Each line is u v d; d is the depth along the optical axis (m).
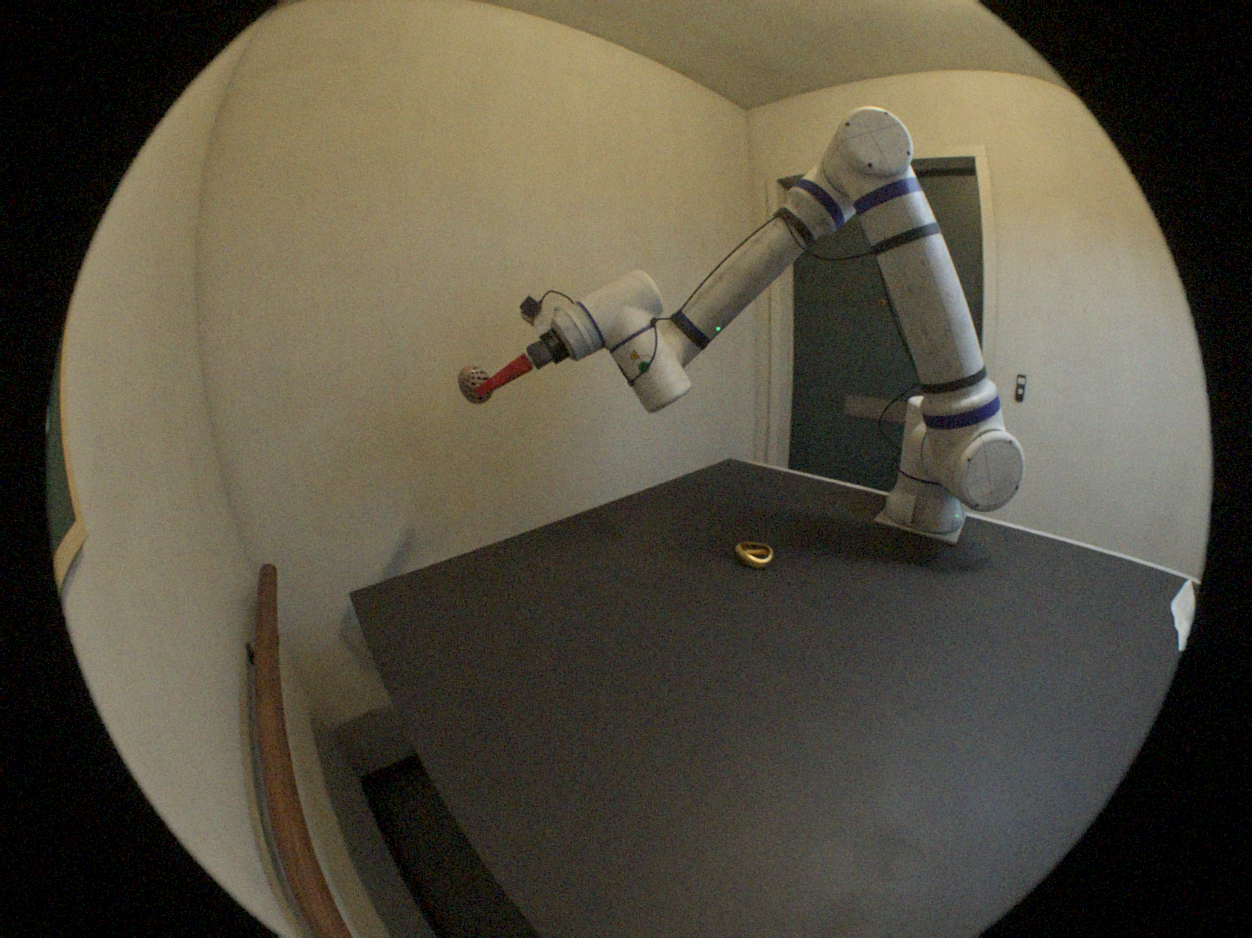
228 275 0.665
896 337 1.566
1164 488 0.732
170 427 0.444
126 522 0.254
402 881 0.741
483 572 0.813
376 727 1.104
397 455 1.045
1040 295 1.021
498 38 0.883
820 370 1.873
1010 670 0.438
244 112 0.534
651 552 0.876
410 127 0.839
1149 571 0.508
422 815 1.027
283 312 0.778
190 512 0.481
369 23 0.631
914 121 1.133
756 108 1.597
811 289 1.797
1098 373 0.915
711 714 0.472
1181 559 0.638
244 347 0.734
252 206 0.653
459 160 0.953
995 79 0.786
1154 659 0.296
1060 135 0.695
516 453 1.285
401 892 0.656
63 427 0.117
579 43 1.047
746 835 0.315
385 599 0.712
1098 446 0.962
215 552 0.568
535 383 1.278
